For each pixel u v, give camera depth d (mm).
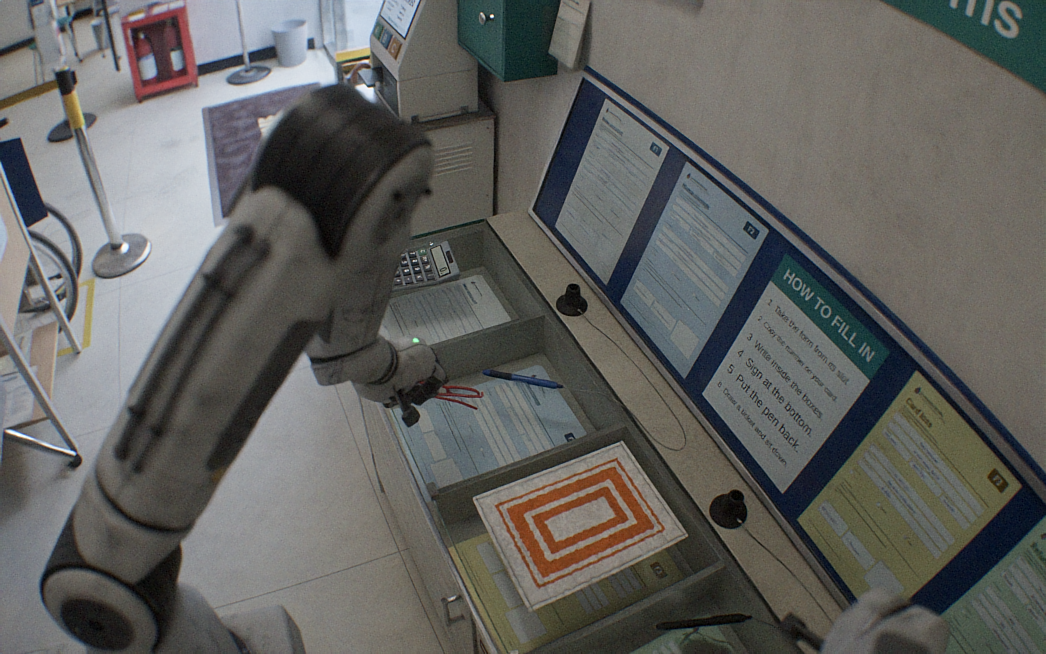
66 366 2218
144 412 404
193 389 400
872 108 715
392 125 404
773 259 941
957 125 606
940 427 712
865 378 811
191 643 500
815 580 862
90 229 2885
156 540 419
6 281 1637
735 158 989
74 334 2237
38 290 2540
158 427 398
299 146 383
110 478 405
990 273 620
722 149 1011
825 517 863
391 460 1370
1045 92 484
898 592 748
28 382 1679
